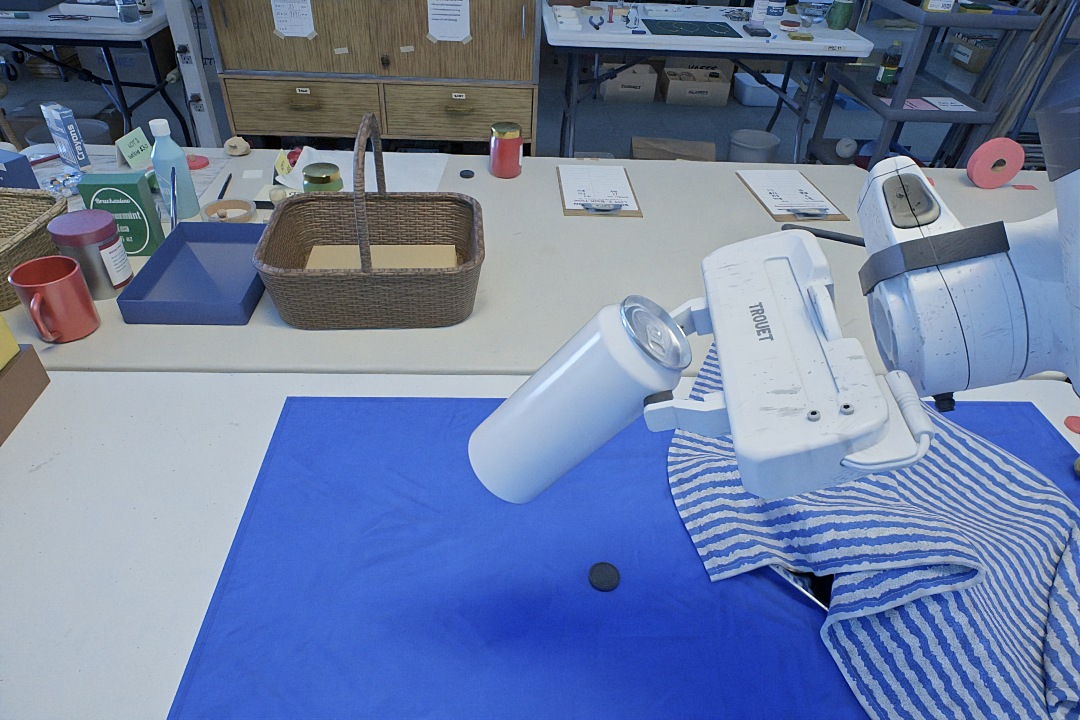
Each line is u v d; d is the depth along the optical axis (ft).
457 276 3.027
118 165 4.516
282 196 3.841
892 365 1.282
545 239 3.992
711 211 4.390
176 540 2.240
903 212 1.192
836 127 13.250
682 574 2.218
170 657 1.931
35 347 2.996
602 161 4.973
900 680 1.890
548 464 1.457
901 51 18.436
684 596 2.154
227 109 8.779
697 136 12.508
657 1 21.861
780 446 1.066
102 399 2.754
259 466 2.509
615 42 8.139
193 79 8.234
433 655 1.965
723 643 2.034
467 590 2.136
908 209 1.191
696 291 3.610
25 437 2.572
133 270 3.527
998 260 1.115
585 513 2.398
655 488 2.504
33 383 2.710
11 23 7.318
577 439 1.399
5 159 3.549
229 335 3.127
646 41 8.140
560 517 2.379
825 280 1.342
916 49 8.018
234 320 3.165
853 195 4.690
